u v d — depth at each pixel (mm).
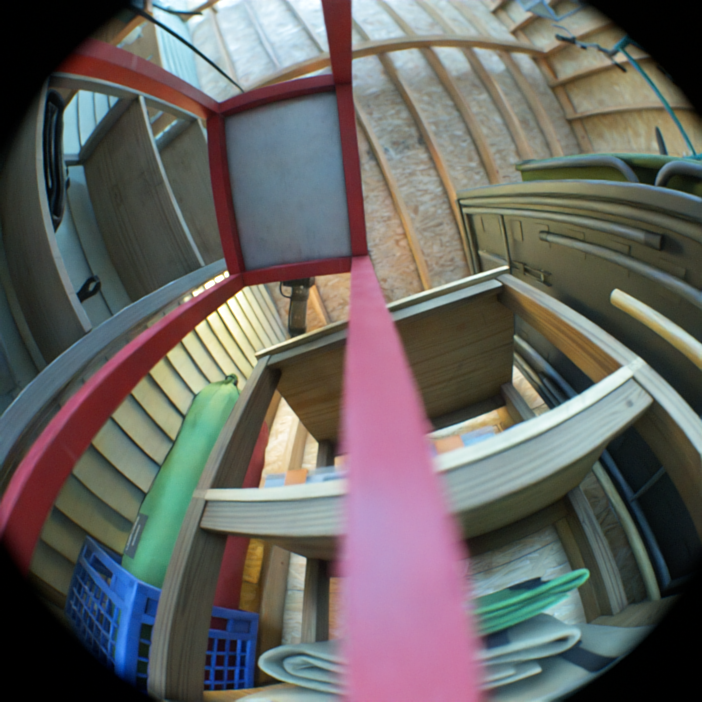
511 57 763
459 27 740
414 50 967
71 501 199
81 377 339
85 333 214
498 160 1345
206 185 736
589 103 664
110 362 164
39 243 122
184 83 155
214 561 201
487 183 1432
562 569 255
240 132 329
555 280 429
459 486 182
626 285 223
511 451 186
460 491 178
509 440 193
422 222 1590
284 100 301
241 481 335
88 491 268
